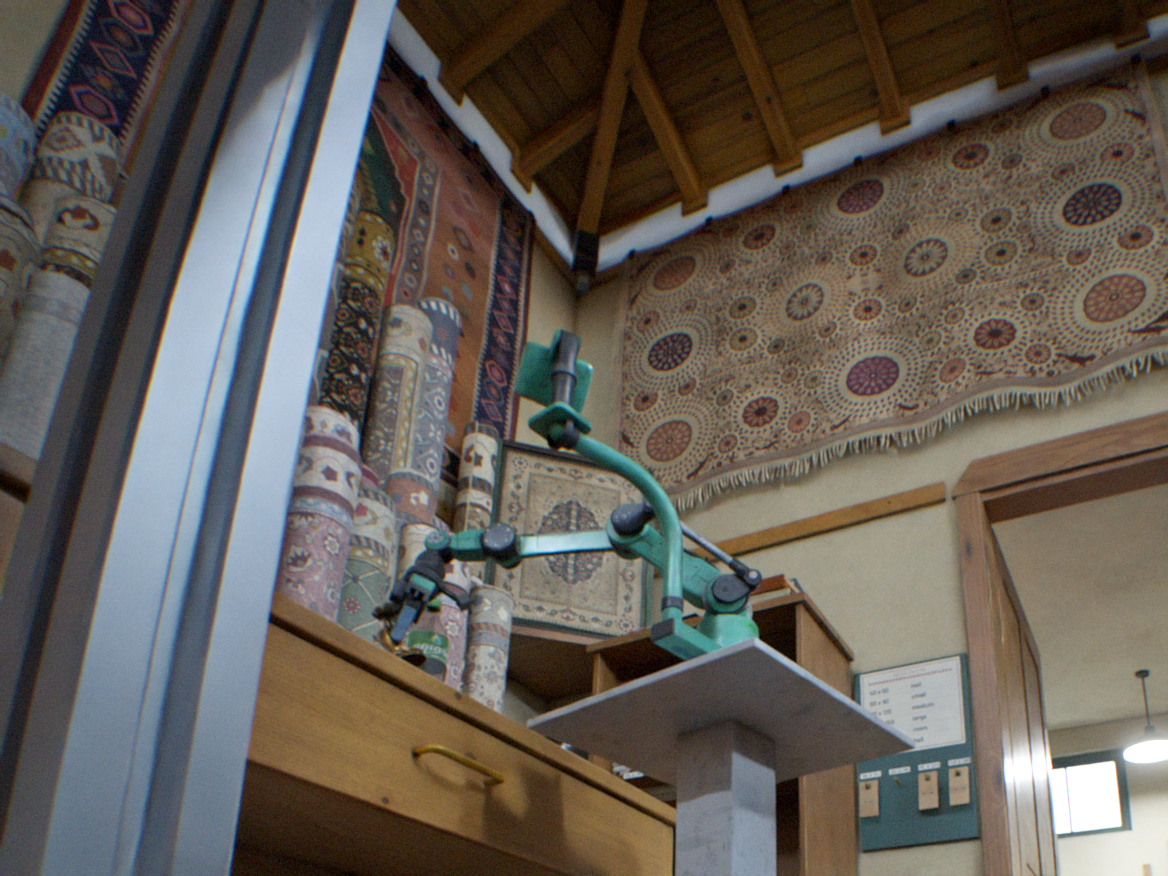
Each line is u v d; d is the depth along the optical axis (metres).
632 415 3.800
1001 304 3.181
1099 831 6.637
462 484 3.107
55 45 1.971
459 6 3.304
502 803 1.365
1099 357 2.979
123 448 0.196
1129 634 5.432
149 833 0.202
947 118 3.555
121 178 2.137
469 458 3.127
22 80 1.939
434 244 3.229
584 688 3.590
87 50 2.048
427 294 3.171
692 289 3.838
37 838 0.173
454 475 3.238
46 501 0.207
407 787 1.194
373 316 2.372
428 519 2.182
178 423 0.207
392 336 2.433
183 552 0.217
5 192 1.495
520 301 3.730
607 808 1.622
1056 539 4.498
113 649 0.190
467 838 1.292
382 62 3.049
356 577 1.775
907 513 3.208
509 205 3.713
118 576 0.192
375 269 2.386
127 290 0.223
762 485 3.501
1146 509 4.251
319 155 0.253
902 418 3.253
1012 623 3.491
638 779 2.864
